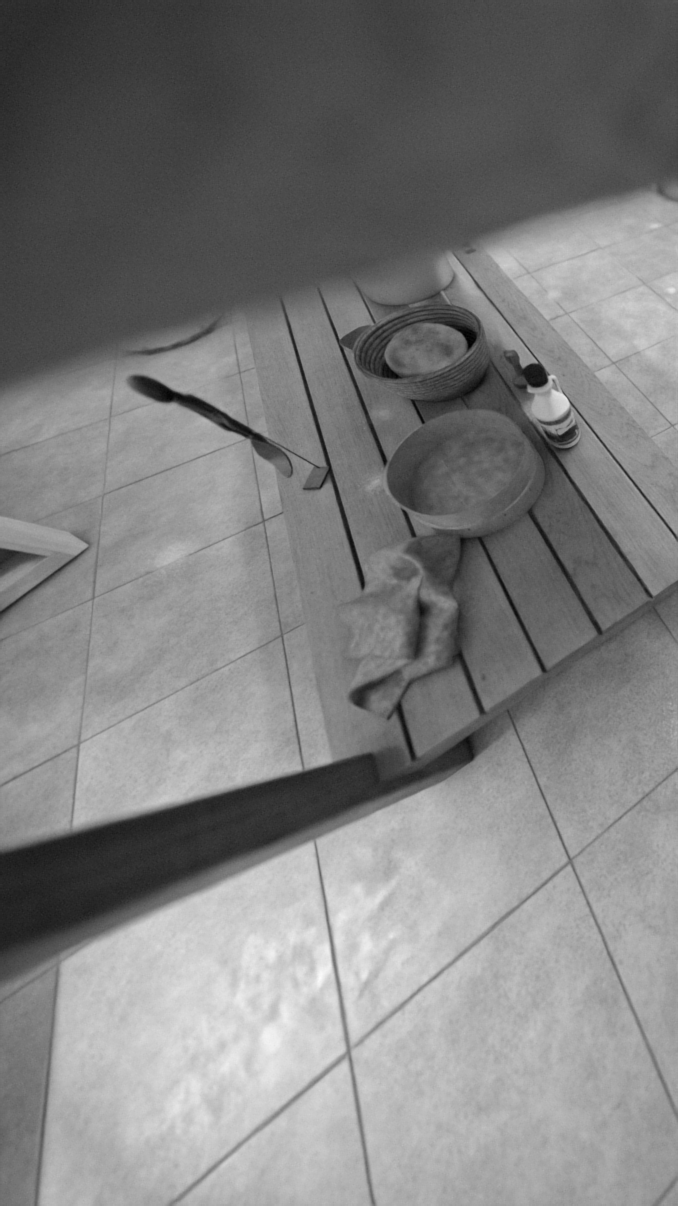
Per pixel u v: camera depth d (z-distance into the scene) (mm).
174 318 69
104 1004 470
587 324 1174
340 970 483
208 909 513
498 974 480
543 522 586
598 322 1179
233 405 1005
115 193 56
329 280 77
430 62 64
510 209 86
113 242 59
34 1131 423
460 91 68
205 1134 421
